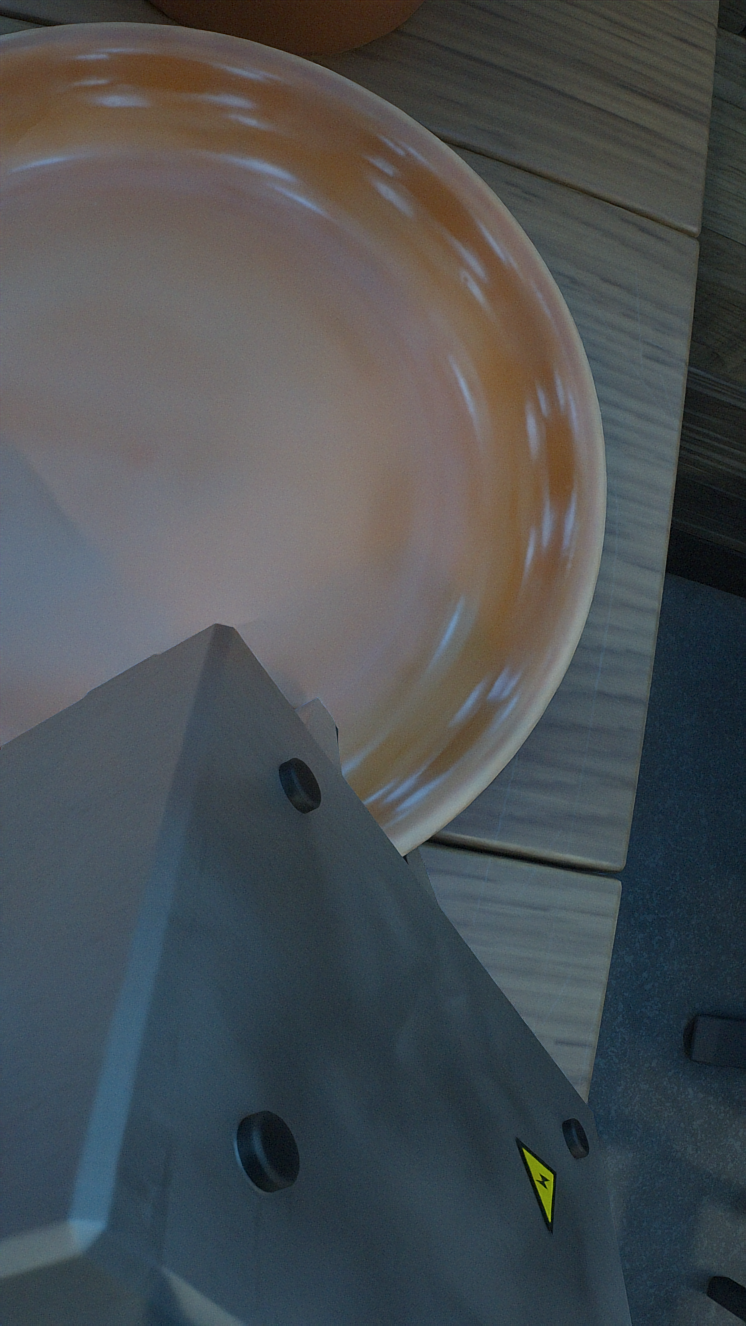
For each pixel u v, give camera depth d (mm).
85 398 178
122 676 124
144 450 181
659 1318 1041
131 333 182
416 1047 117
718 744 1100
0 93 166
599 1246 145
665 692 1084
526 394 196
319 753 130
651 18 240
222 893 92
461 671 193
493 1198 117
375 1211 91
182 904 85
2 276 176
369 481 195
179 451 183
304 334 193
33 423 175
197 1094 75
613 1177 1034
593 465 187
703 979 1078
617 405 227
